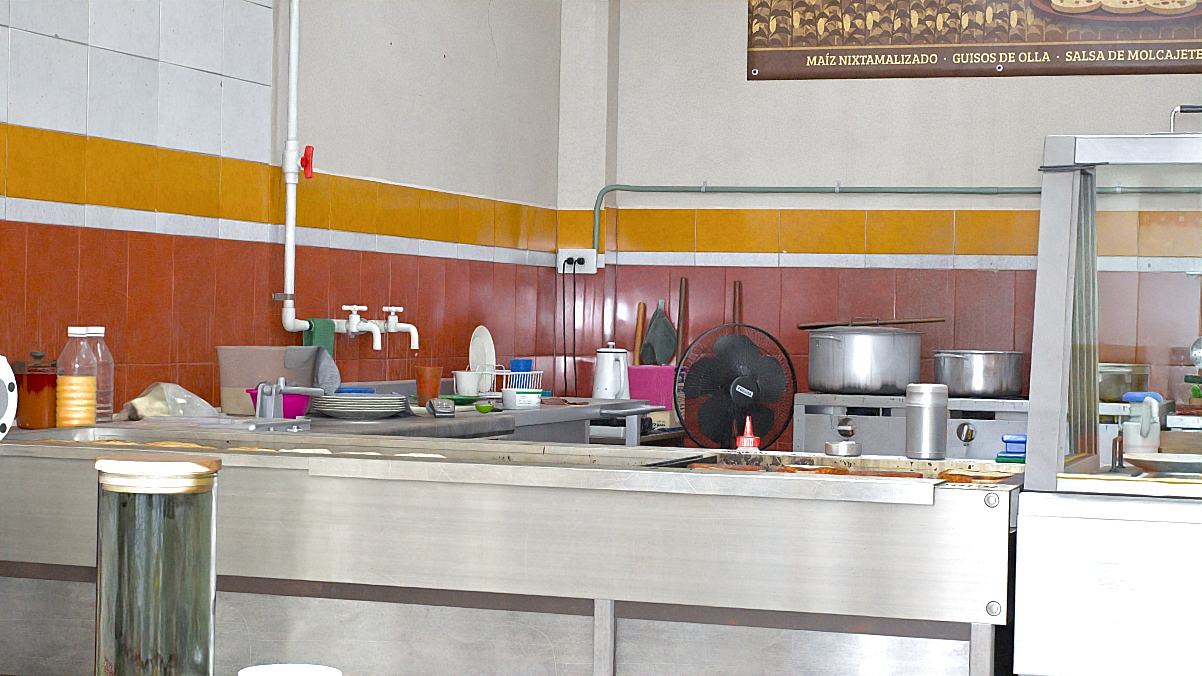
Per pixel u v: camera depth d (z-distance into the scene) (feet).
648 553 10.754
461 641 11.218
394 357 21.721
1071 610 10.116
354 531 11.261
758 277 25.604
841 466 12.286
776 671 10.687
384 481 11.207
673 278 25.939
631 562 10.782
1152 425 17.713
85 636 11.926
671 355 25.877
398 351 21.807
